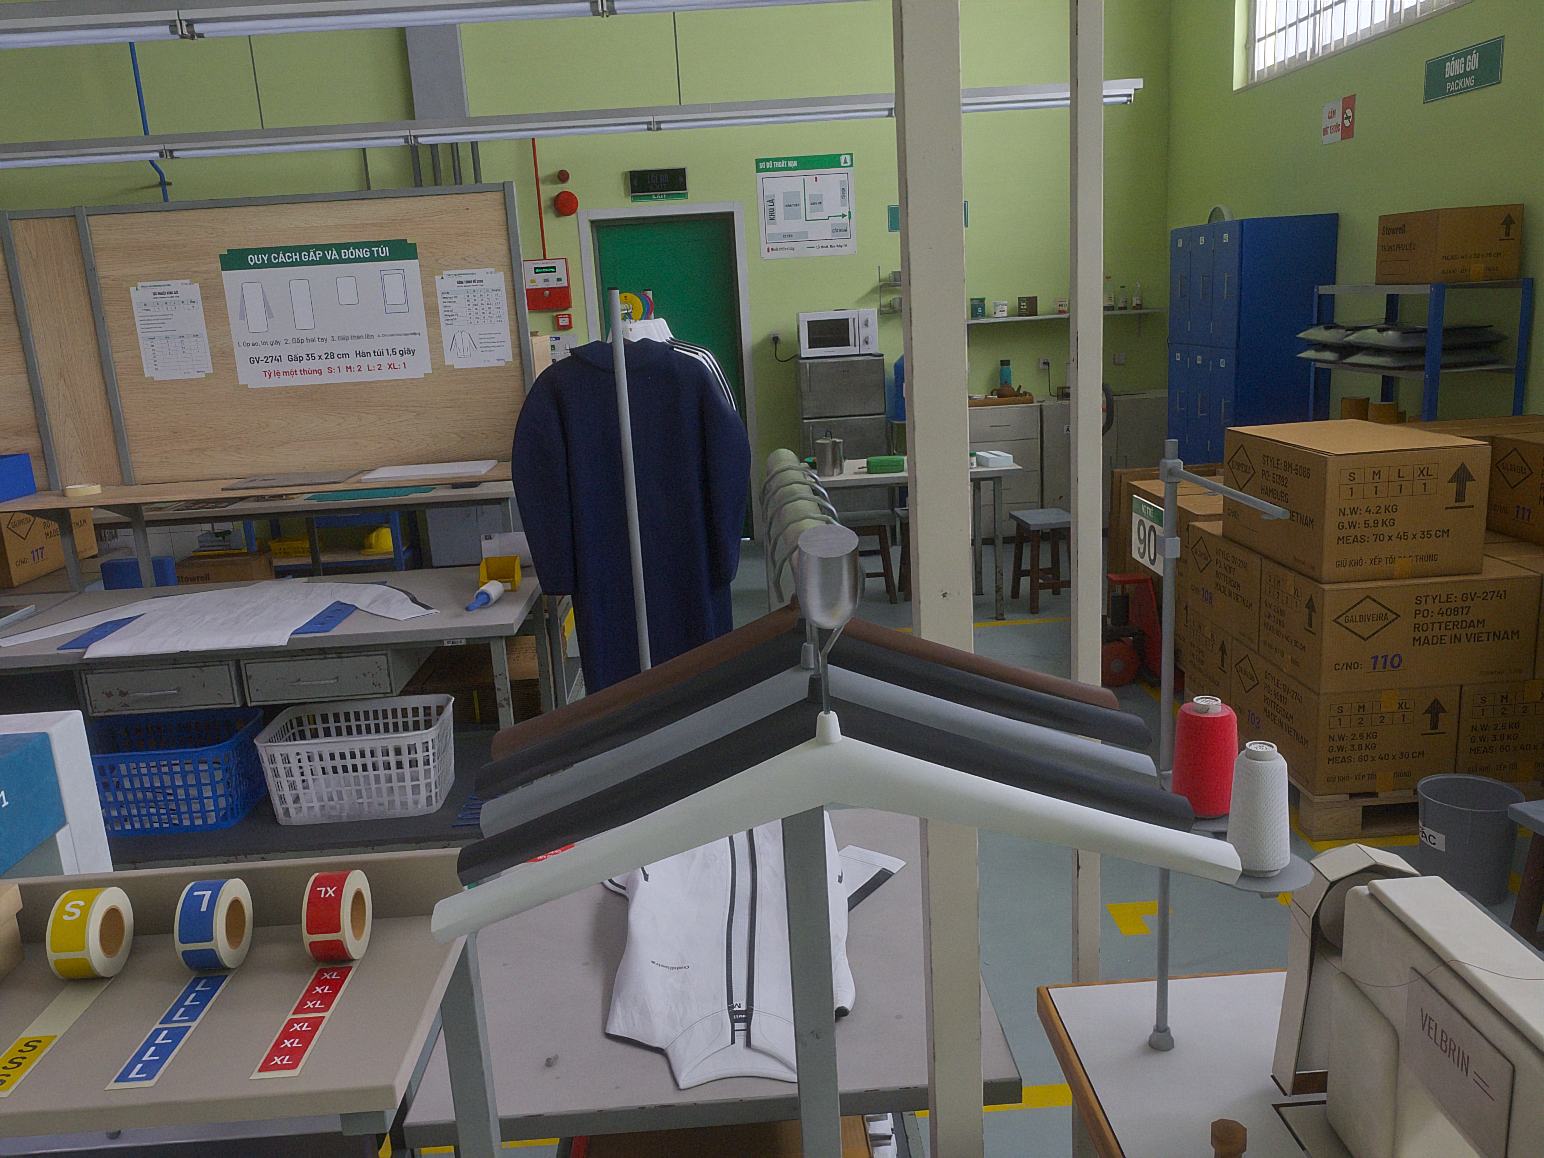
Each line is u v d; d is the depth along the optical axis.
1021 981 2.912
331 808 3.581
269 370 3.867
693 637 3.496
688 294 7.917
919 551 1.137
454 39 7.250
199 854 3.422
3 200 7.478
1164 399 7.483
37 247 3.759
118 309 3.809
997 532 5.889
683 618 3.491
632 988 1.633
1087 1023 1.461
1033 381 7.952
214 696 3.317
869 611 6.289
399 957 0.912
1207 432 6.119
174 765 3.666
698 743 0.727
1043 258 7.776
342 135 6.195
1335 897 1.267
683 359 3.336
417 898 0.972
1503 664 3.413
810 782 0.602
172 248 3.773
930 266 1.078
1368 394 5.433
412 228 3.785
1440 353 4.292
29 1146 1.414
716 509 3.403
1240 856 1.088
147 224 3.755
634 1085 1.471
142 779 3.499
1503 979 1.009
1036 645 5.542
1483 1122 0.991
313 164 7.493
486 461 3.889
